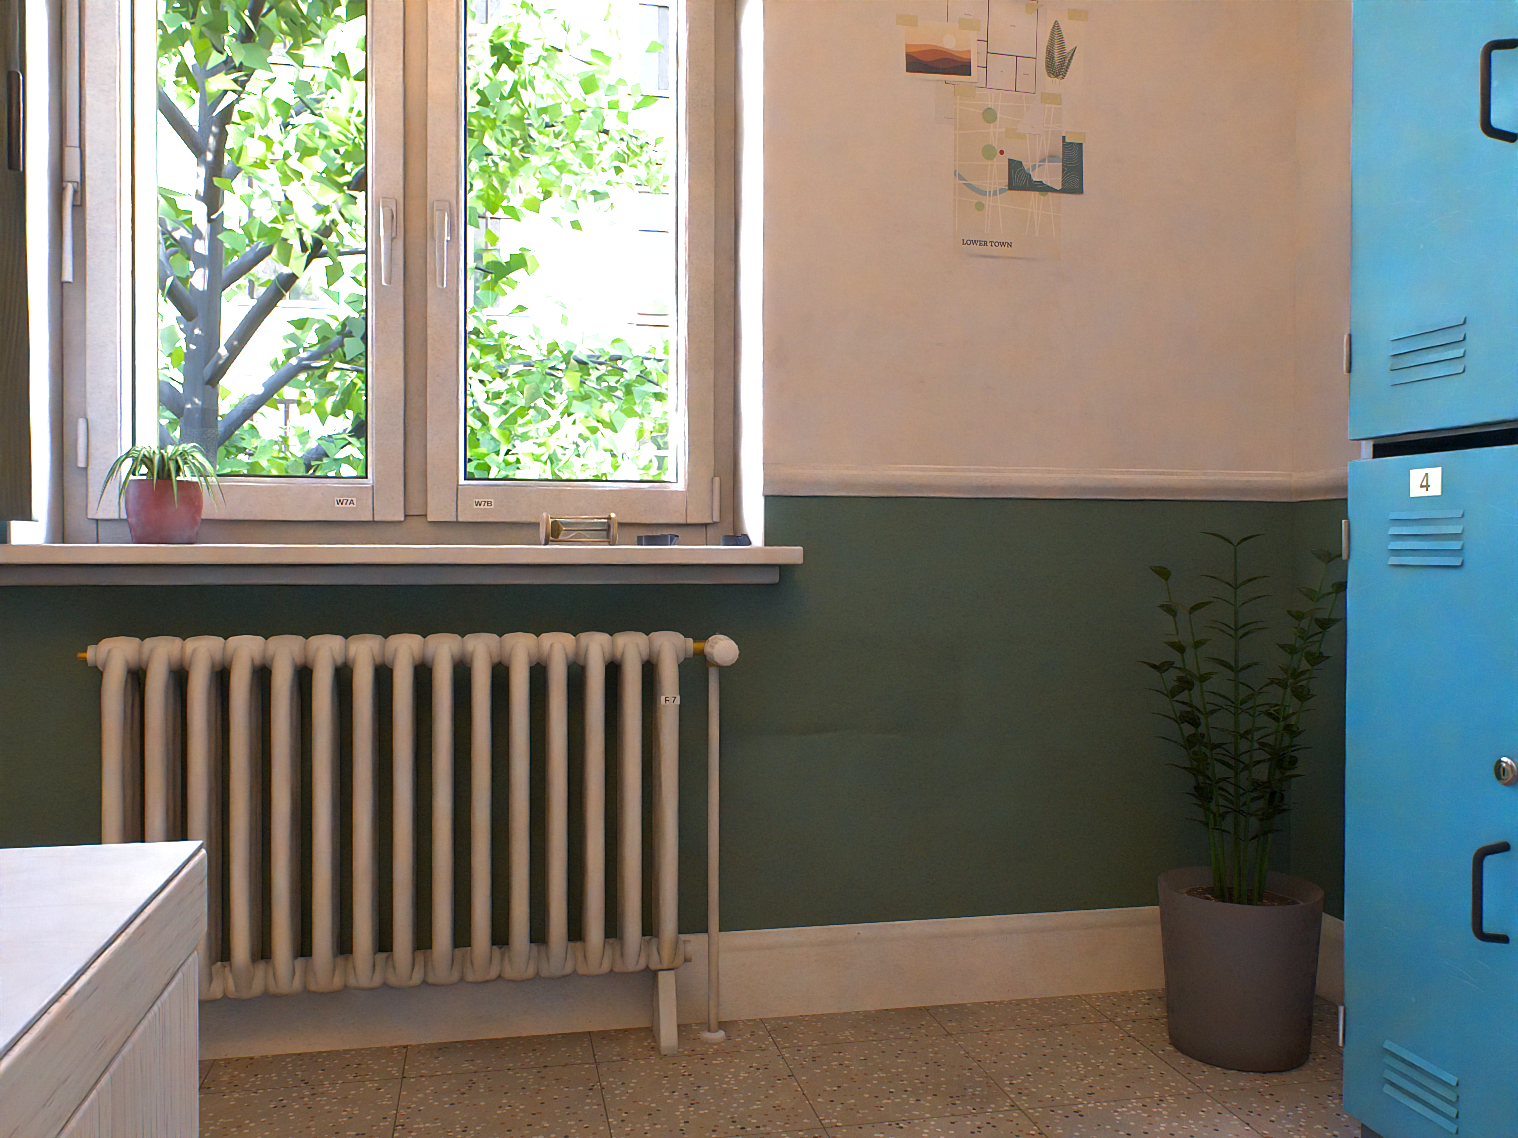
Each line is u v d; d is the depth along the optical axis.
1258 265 2.470
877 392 2.314
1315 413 2.425
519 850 2.048
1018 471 2.363
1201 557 2.452
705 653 2.113
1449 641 1.466
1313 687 2.430
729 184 2.496
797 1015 2.285
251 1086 1.978
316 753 1.985
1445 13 1.472
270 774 2.107
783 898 2.290
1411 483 1.525
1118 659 2.419
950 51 2.333
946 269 2.339
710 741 2.167
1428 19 1.499
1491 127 1.362
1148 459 2.427
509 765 2.102
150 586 2.065
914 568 2.333
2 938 0.284
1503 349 1.388
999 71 2.353
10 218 1.930
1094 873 2.414
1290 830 2.499
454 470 2.374
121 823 1.934
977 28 2.343
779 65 2.269
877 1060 2.086
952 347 2.343
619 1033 2.199
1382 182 1.576
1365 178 1.606
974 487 2.340
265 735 2.105
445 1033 2.159
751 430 2.355
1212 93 2.445
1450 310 1.464
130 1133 0.299
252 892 2.012
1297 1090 1.975
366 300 2.368
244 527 2.320
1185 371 2.440
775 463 2.274
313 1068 2.047
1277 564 2.486
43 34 2.166
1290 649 2.023
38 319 2.143
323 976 2.006
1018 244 2.364
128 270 2.271
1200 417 2.448
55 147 2.226
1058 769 2.397
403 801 2.010
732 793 2.268
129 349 2.277
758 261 2.295
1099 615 2.410
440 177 2.362
